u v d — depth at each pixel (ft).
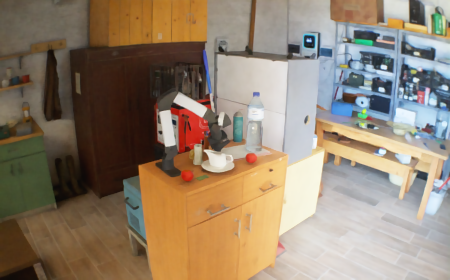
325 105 17.320
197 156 6.101
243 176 5.931
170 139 5.681
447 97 11.694
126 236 8.901
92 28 10.439
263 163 6.262
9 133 8.356
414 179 12.295
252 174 6.086
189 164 6.182
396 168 10.671
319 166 9.243
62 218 9.483
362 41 13.440
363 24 13.074
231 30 15.238
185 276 5.745
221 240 6.024
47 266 7.171
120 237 8.830
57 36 9.977
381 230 8.972
